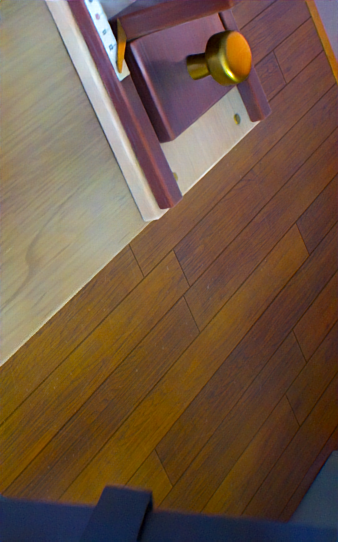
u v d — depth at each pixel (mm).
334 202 2489
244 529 97
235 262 2183
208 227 2134
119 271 1928
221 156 760
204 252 2114
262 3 2382
